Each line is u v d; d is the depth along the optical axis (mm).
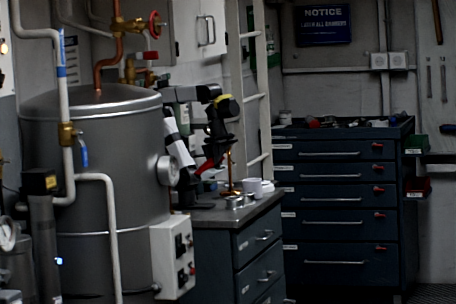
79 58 3913
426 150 5691
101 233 3235
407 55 5978
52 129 3209
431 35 5911
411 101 6108
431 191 5841
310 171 5800
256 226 4148
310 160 5807
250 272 4076
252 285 4097
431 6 5885
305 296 5974
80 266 3254
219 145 3972
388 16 5979
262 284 4213
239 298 3970
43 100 3266
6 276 2895
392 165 5659
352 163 5723
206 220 3933
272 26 6126
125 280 3274
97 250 3244
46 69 3683
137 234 3278
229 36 4982
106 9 3952
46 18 3682
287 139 5808
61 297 3165
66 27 3819
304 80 6278
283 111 6063
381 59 6006
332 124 5917
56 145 3213
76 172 3210
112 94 3253
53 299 3137
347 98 6218
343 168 5742
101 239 3240
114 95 3248
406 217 5783
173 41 3895
